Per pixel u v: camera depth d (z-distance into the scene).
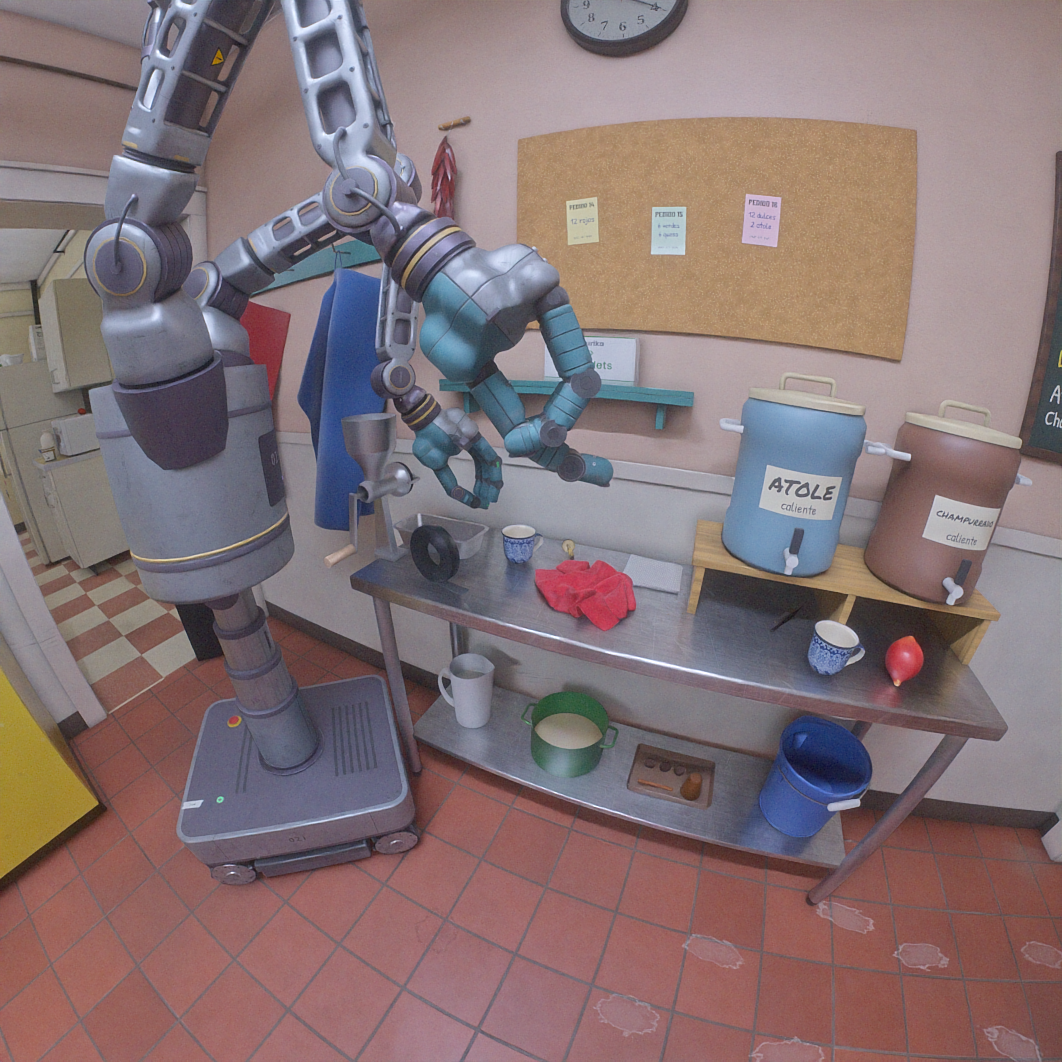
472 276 0.318
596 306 0.902
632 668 0.719
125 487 0.555
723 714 1.154
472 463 1.211
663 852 1.023
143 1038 0.425
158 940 0.643
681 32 0.574
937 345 0.623
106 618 1.922
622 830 1.102
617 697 1.297
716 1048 0.529
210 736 1.029
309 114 0.274
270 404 0.742
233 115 1.089
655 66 0.631
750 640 0.738
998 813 0.814
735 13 0.511
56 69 0.585
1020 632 0.690
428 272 0.335
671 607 0.854
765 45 0.523
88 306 1.950
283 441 1.533
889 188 0.545
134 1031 0.430
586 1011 0.642
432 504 1.327
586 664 1.300
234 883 0.831
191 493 0.597
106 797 0.975
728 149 0.650
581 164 0.782
